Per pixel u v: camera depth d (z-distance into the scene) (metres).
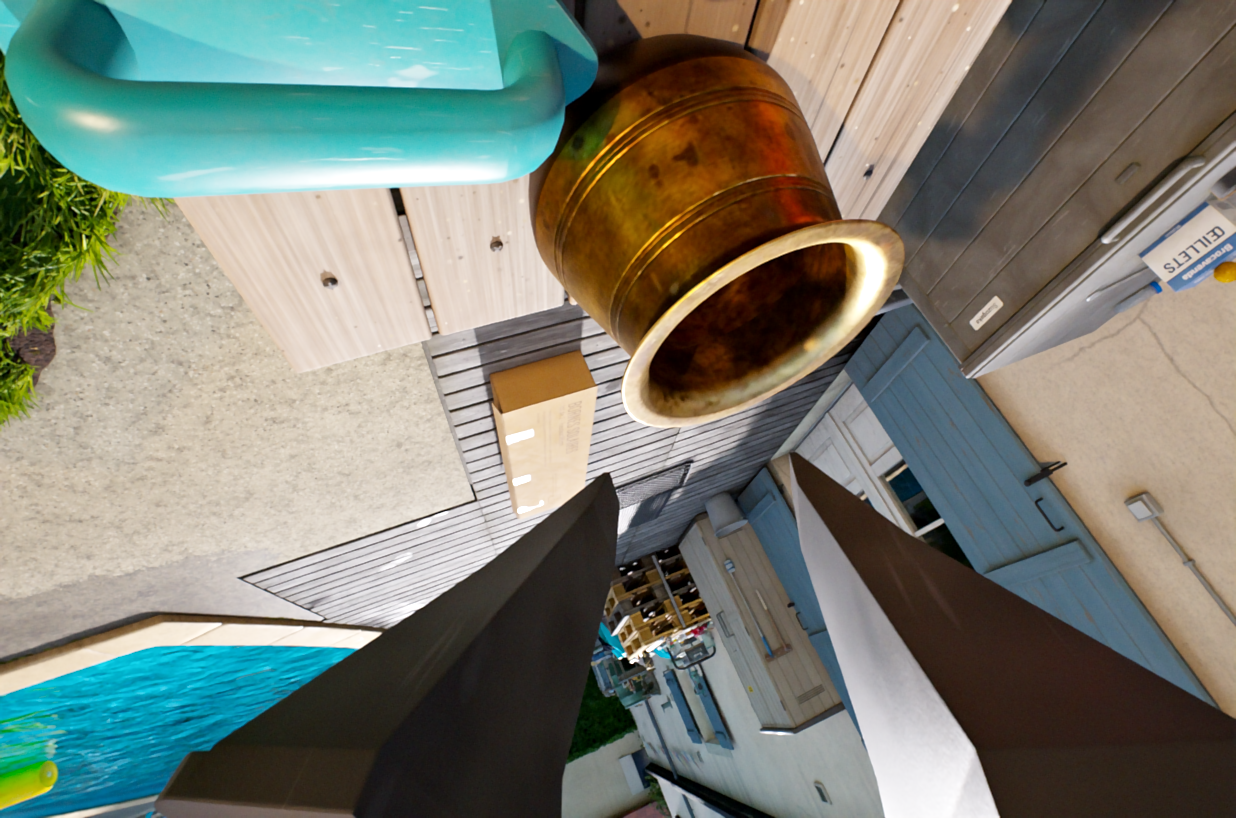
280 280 0.255
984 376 2.152
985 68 1.218
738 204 0.187
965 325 1.478
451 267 0.292
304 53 0.152
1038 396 1.964
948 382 2.223
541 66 0.161
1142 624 1.746
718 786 8.234
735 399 0.270
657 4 0.216
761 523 4.180
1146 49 0.945
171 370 1.166
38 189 0.784
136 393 1.177
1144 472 1.697
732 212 0.187
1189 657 1.712
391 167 0.142
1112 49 0.991
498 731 0.075
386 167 0.142
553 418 1.754
